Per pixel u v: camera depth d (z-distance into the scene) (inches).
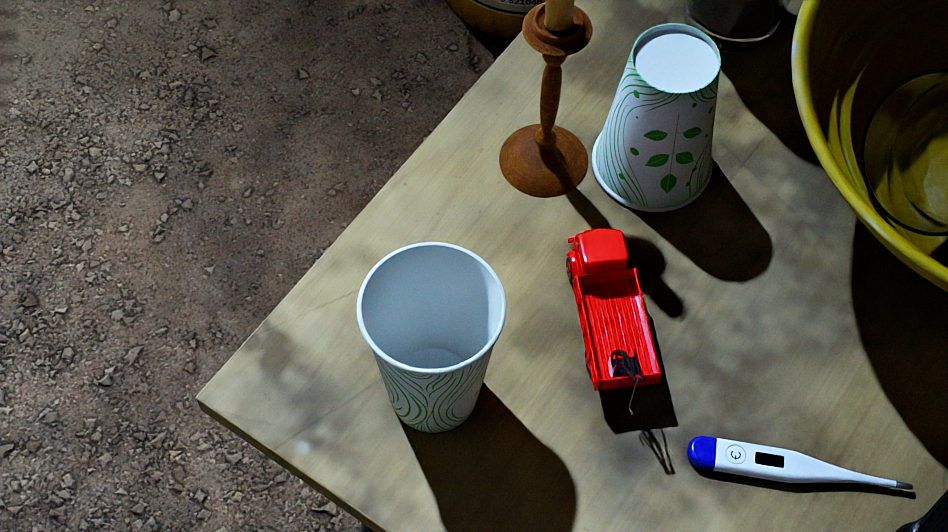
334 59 76.79
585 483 30.54
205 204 71.63
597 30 37.36
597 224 34.10
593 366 30.86
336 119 74.62
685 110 31.34
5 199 71.66
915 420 31.47
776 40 37.24
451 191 34.56
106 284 69.07
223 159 73.14
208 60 76.62
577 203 34.42
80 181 72.28
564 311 32.80
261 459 64.29
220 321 68.05
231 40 77.38
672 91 31.12
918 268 29.03
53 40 77.16
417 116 74.80
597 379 30.49
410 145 73.77
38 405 65.63
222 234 70.69
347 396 31.56
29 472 63.91
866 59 33.32
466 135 35.48
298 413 31.33
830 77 32.46
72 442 64.67
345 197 71.95
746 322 32.71
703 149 33.08
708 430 31.25
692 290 33.15
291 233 70.77
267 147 73.58
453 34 77.85
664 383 31.84
